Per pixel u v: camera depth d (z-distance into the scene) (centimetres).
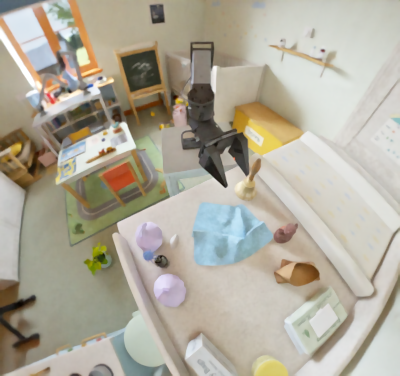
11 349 68.6
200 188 56.0
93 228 139.3
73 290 105.6
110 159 123.5
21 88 131.5
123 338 63.5
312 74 113.2
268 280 38.4
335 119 116.0
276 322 31.8
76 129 204.8
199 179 171.0
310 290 35.4
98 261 107.3
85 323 91.5
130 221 49.2
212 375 19.9
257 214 49.9
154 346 56.8
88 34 133.9
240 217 47.7
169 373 58.3
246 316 33.4
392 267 29.6
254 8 116.0
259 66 147.3
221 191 55.1
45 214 147.3
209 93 30.9
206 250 43.7
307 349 24.1
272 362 23.3
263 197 53.4
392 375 12.3
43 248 124.7
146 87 200.9
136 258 42.6
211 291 37.6
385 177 47.8
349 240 40.4
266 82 165.9
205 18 179.6
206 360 21.6
